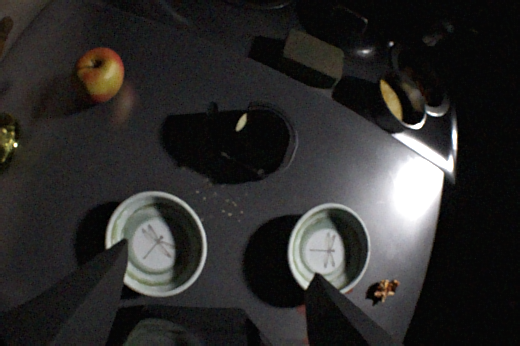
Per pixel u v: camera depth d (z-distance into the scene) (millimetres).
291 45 380
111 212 245
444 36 452
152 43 301
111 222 223
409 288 297
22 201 219
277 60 405
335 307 67
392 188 325
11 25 177
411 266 305
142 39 300
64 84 262
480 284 1355
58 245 221
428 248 318
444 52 501
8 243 201
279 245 276
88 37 284
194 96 296
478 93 1314
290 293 265
